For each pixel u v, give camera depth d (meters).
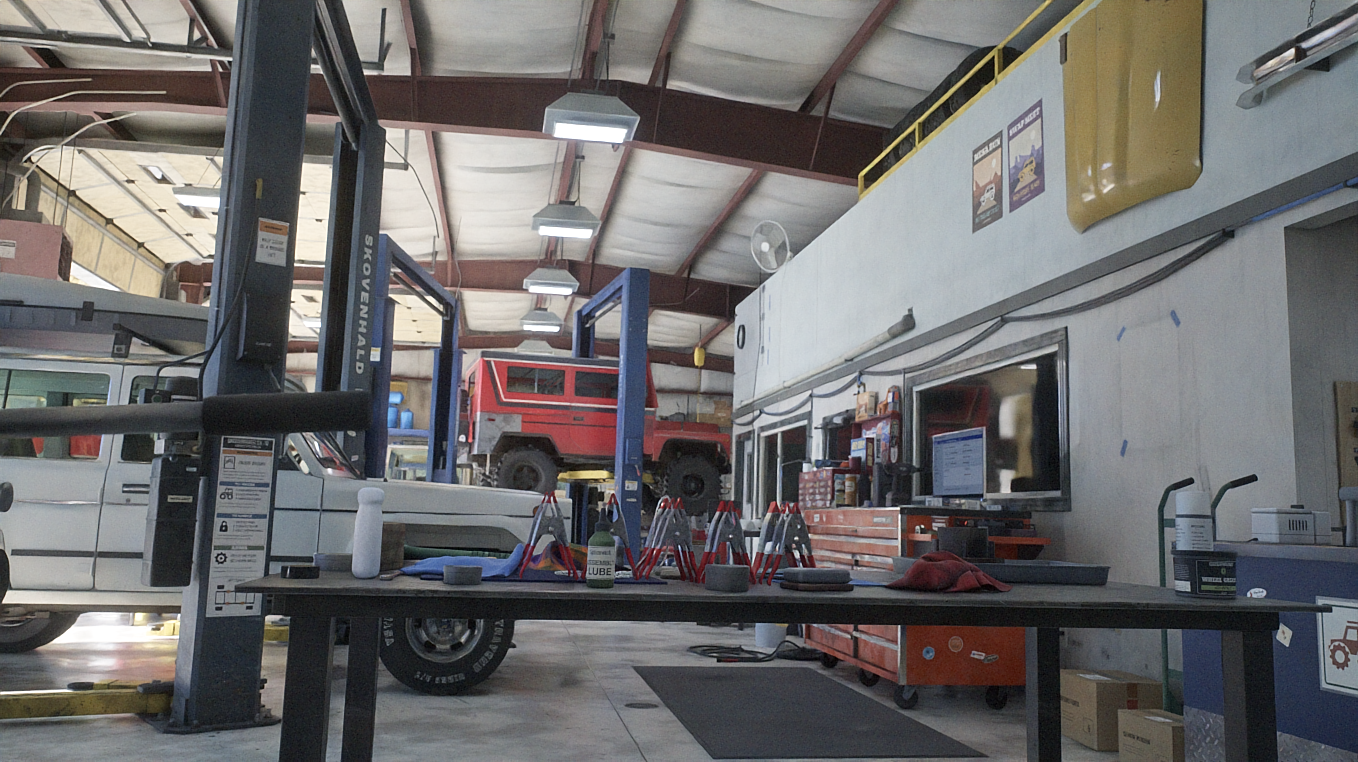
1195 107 4.943
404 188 13.248
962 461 6.348
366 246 8.055
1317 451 4.285
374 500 1.736
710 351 24.479
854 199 12.806
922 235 8.222
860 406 9.187
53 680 5.673
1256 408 4.493
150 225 13.156
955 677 5.554
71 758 3.982
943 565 1.856
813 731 4.913
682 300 17.185
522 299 20.552
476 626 5.720
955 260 7.589
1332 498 4.269
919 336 8.122
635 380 13.363
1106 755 4.614
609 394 15.719
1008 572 2.252
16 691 5.318
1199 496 2.072
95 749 4.137
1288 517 3.656
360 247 7.986
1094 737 4.728
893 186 8.906
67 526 5.322
